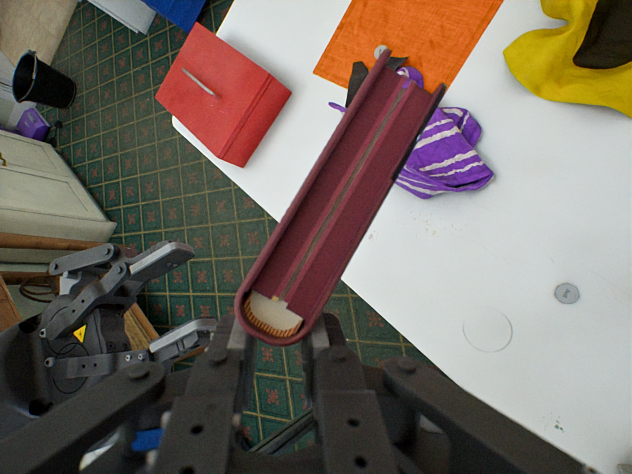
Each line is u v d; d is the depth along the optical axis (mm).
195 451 59
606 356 417
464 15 530
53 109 2615
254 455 67
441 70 539
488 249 486
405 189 534
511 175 481
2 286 1324
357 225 120
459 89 525
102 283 233
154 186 1986
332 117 623
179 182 1890
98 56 2389
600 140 438
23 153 2130
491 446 70
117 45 2292
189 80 697
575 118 453
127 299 249
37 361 232
